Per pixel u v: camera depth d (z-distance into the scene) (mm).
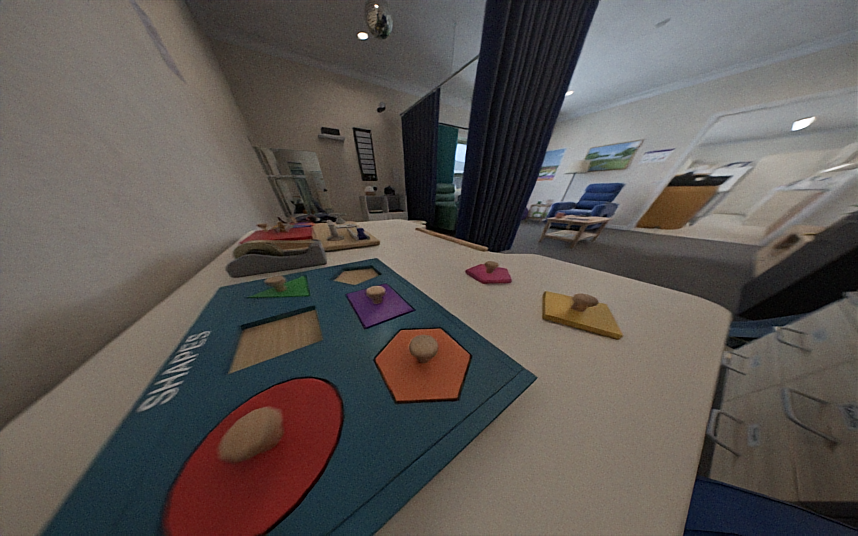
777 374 496
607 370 145
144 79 472
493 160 1180
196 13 1522
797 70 1997
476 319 204
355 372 131
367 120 2630
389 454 90
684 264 1831
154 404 111
